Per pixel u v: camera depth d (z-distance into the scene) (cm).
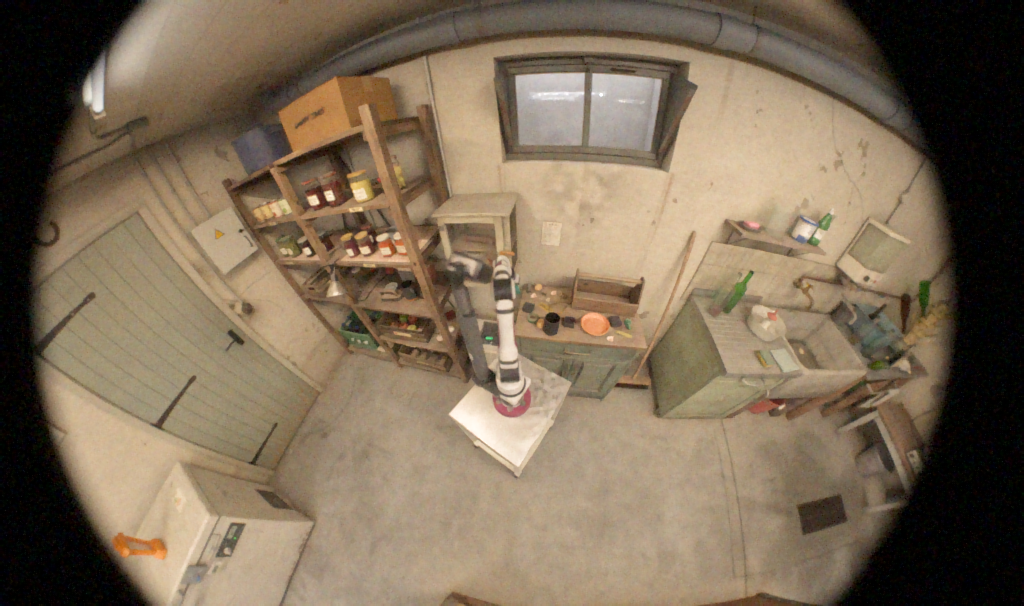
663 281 122.6
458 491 125.3
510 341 68.4
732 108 53.7
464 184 112.7
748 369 78.9
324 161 115.3
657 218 98.4
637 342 106.6
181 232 71.4
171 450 59.2
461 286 51.9
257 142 77.0
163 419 59.2
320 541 94.2
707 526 81.3
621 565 79.9
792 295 94.0
